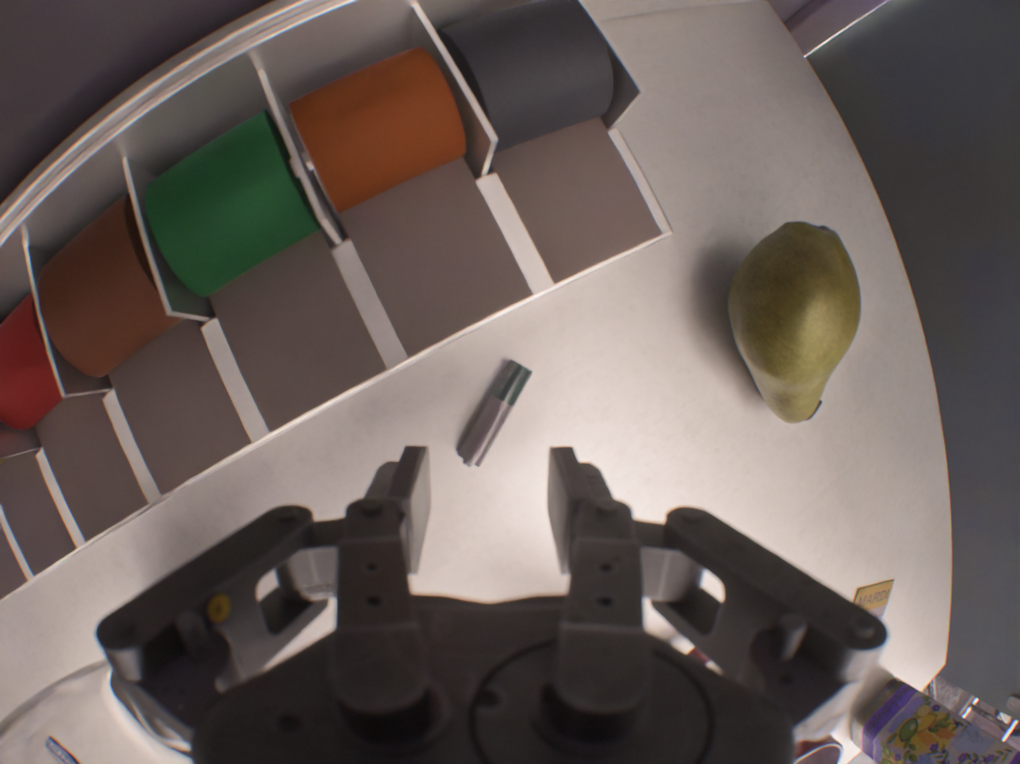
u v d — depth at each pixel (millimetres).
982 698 409
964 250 334
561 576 213
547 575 212
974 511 425
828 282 163
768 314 175
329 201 185
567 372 209
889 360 242
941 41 228
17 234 103
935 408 254
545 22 138
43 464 144
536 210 174
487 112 145
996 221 278
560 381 209
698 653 209
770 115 222
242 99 136
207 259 136
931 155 319
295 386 163
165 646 59
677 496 221
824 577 241
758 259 181
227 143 127
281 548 89
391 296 167
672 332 216
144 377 153
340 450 196
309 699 54
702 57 215
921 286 415
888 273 240
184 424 156
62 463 146
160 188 124
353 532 96
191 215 126
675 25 211
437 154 155
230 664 64
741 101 219
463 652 66
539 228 174
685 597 102
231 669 64
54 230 121
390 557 80
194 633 61
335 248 164
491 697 57
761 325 179
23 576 140
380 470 138
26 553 141
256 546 87
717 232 218
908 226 396
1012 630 353
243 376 160
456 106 143
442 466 203
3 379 114
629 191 179
